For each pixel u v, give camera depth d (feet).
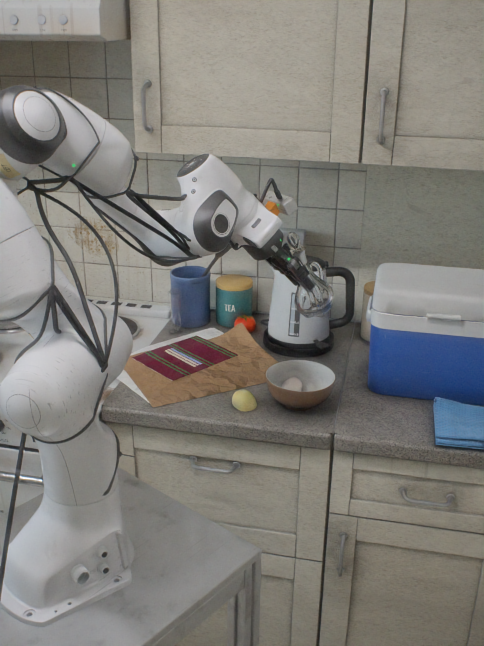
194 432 5.030
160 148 5.247
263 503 5.237
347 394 5.321
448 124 4.784
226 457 5.123
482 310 4.892
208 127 5.117
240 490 5.236
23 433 3.373
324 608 5.466
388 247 6.242
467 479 4.781
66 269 6.999
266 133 5.044
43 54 6.234
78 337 3.233
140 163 6.428
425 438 4.779
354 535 5.148
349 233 6.269
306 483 5.064
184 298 6.285
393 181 6.019
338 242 6.320
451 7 4.512
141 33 4.961
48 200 6.758
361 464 4.910
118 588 3.537
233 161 6.243
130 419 5.098
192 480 5.294
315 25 4.727
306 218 6.299
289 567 5.385
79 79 6.252
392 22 4.597
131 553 3.727
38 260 3.105
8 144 3.022
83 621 3.353
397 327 5.063
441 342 5.043
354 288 5.913
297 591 5.458
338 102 4.861
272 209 4.488
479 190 5.898
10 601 3.417
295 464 5.023
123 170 3.657
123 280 6.912
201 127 5.126
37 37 4.718
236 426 4.936
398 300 4.993
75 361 3.097
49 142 3.094
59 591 3.404
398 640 5.465
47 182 3.414
